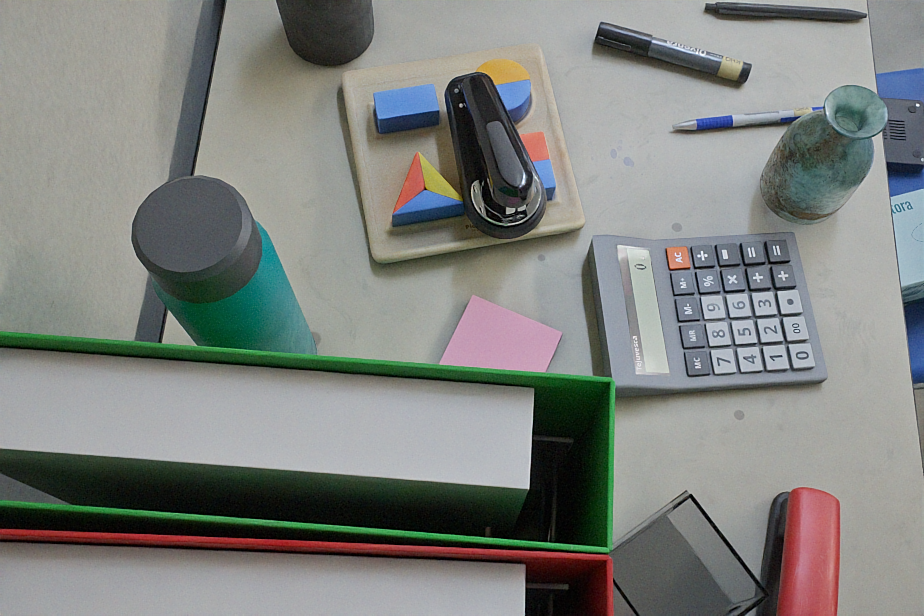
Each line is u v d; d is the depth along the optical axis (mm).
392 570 359
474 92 708
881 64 1719
